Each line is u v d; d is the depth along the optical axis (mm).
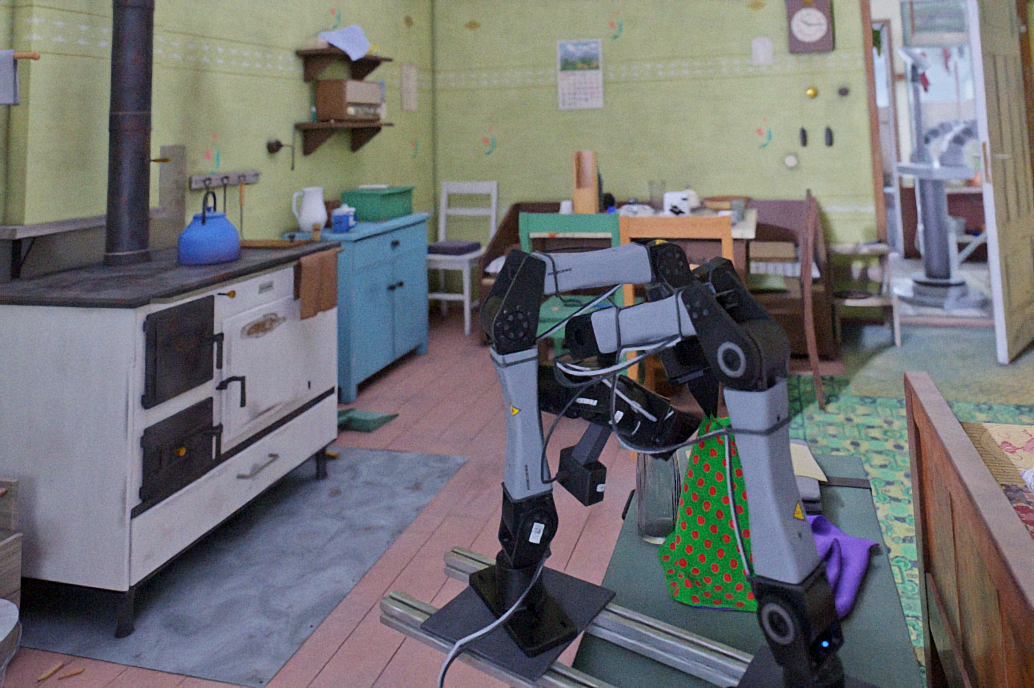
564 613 973
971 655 1140
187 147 2915
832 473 1439
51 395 1864
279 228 3431
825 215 4408
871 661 937
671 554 1171
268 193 3369
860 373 3456
